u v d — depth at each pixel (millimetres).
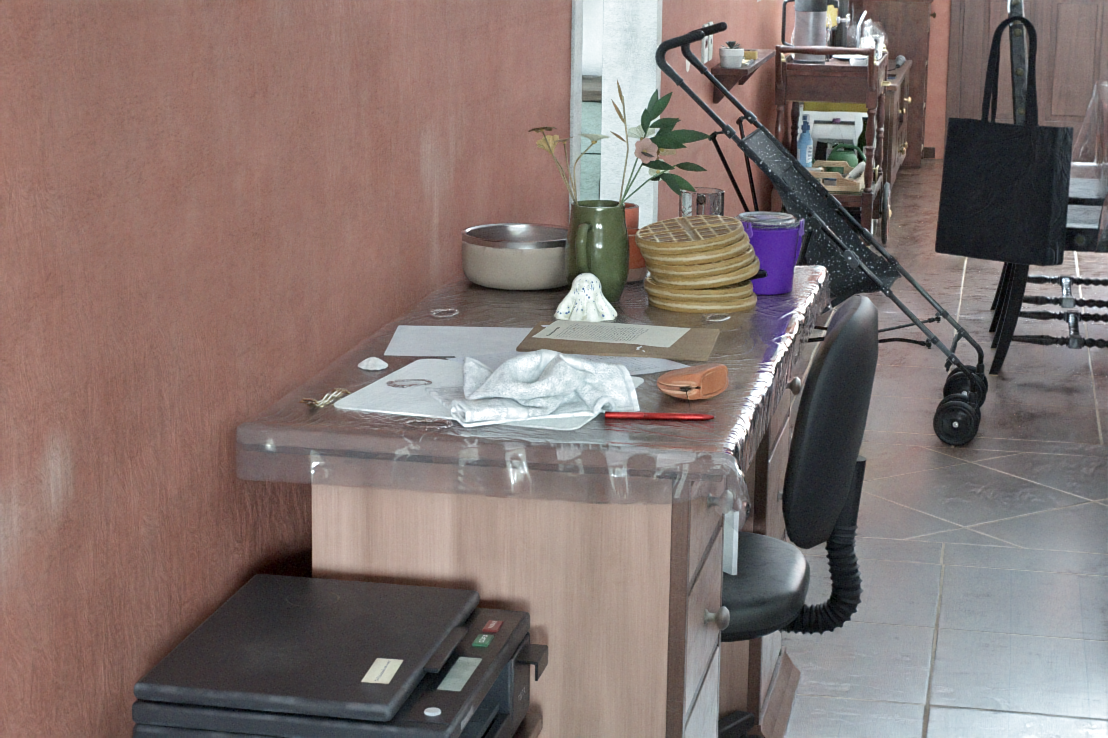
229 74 2727
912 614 4531
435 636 2522
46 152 2220
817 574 4782
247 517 2888
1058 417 6199
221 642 2493
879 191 9007
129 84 2420
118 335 2430
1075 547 5000
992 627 4459
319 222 3120
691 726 2868
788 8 9361
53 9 2217
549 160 4660
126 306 2447
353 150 3262
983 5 11600
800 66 8414
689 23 6546
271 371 2950
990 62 6521
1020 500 5369
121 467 2459
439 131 3748
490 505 2772
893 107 9904
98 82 2337
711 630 3022
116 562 2460
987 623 4483
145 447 2526
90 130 2324
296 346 3049
